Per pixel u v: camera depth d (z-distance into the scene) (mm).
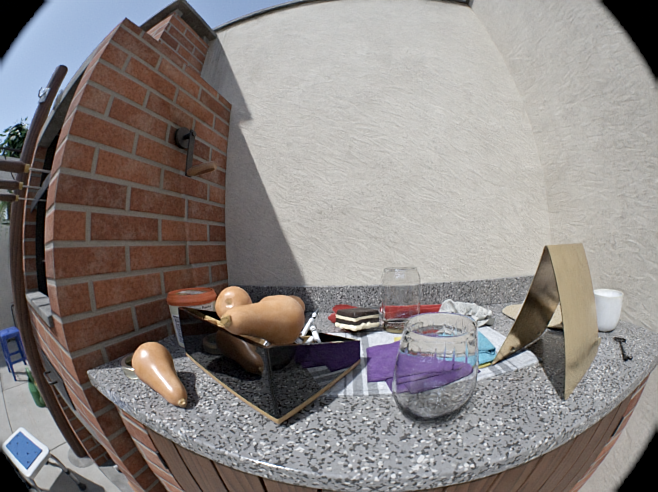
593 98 187
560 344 251
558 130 392
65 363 222
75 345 222
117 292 343
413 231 647
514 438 123
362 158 666
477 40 535
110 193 323
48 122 279
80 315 247
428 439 166
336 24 651
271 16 705
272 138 720
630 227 179
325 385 266
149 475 260
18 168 147
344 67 659
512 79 524
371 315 484
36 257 397
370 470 140
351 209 680
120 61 245
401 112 633
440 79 595
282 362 212
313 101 687
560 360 209
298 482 144
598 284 307
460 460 126
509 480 126
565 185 429
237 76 743
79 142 224
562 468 99
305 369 238
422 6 565
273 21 704
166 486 255
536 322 266
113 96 269
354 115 664
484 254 604
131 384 235
